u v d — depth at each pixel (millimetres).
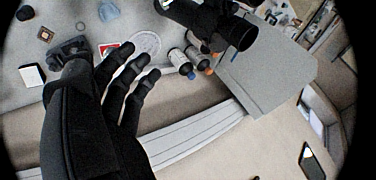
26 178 124
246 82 403
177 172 312
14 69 174
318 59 1387
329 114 985
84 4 206
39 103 309
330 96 1279
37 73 228
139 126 383
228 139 420
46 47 217
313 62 182
